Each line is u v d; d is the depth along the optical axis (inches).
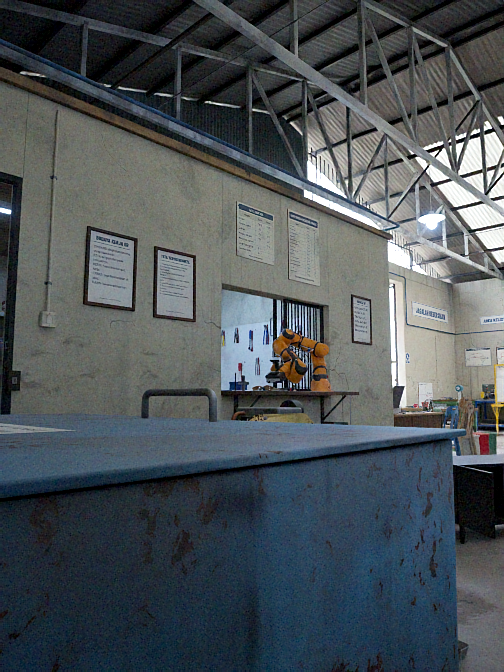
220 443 12.98
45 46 241.55
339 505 12.78
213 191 149.60
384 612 13.88
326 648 12.00
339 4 257.09
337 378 186.12
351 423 190.24
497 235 510.55
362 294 202.53
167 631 8.93
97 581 8.08
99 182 123.03
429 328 556.54
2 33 223.36
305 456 11.69
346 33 289.54
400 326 521.73
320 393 158.78
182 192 141.24
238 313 271.32
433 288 575.20
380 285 212.99
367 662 13.14
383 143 402.22
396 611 14.32
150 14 233.48
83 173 120.15
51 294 112.41
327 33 286.46
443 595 16.42
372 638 13.38
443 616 16.32
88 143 121.66
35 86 111.90
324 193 335.30
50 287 112.36
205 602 9.57
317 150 442.21
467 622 84.44
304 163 324.29
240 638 10.12
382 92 371.06
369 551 13.57
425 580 15.64
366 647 13.16
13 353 105.58
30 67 200.06
